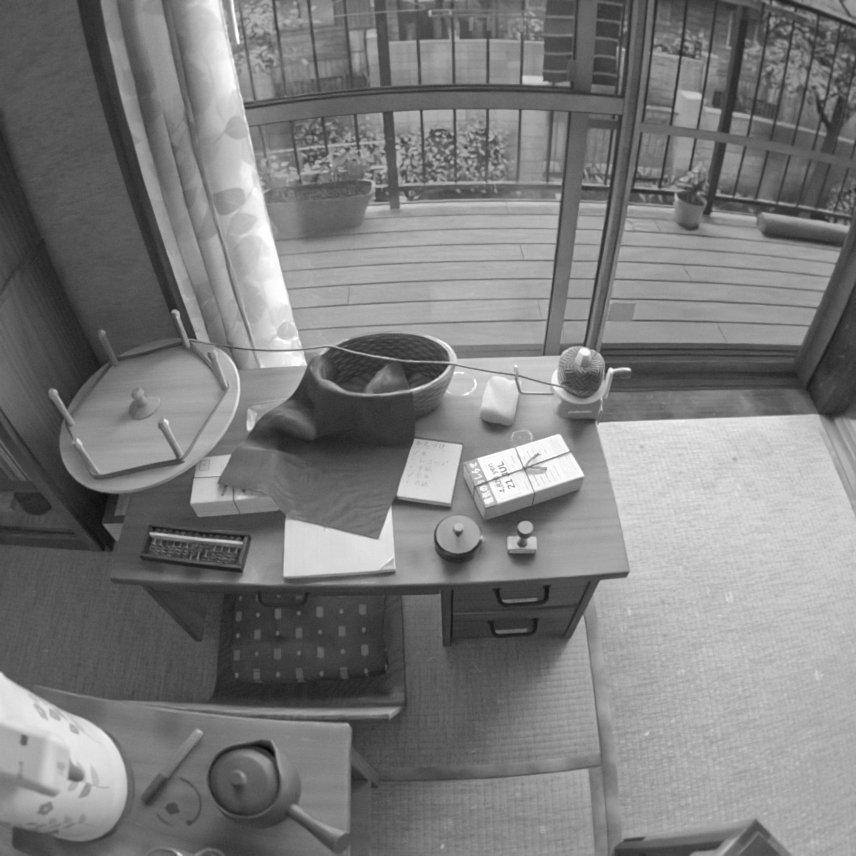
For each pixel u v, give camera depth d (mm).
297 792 566
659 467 1446
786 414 1539
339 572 911
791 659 1082
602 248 1269
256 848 554
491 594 983
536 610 1048
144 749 630
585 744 1025
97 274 1155
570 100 993
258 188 1075
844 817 809
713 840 504
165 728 651
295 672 1116
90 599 1253
